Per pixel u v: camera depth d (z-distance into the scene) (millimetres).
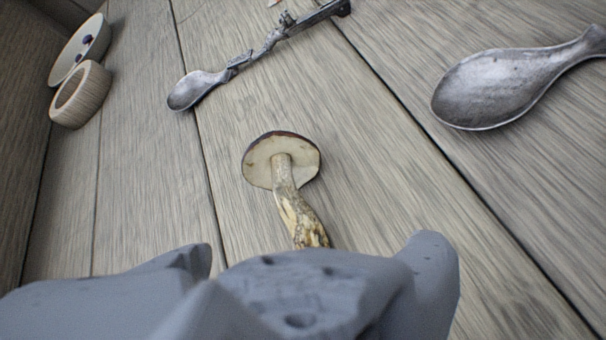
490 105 158
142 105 367
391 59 203
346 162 191
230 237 216
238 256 206
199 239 231
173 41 391
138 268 104
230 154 250
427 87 182
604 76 138
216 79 301
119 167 338
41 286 57
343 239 172
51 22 661
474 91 164
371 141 187
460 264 139
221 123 272
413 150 171
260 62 277
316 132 212
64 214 363
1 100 466
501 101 156
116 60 472
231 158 248
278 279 51
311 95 228
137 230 276
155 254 251
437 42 190
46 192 416
